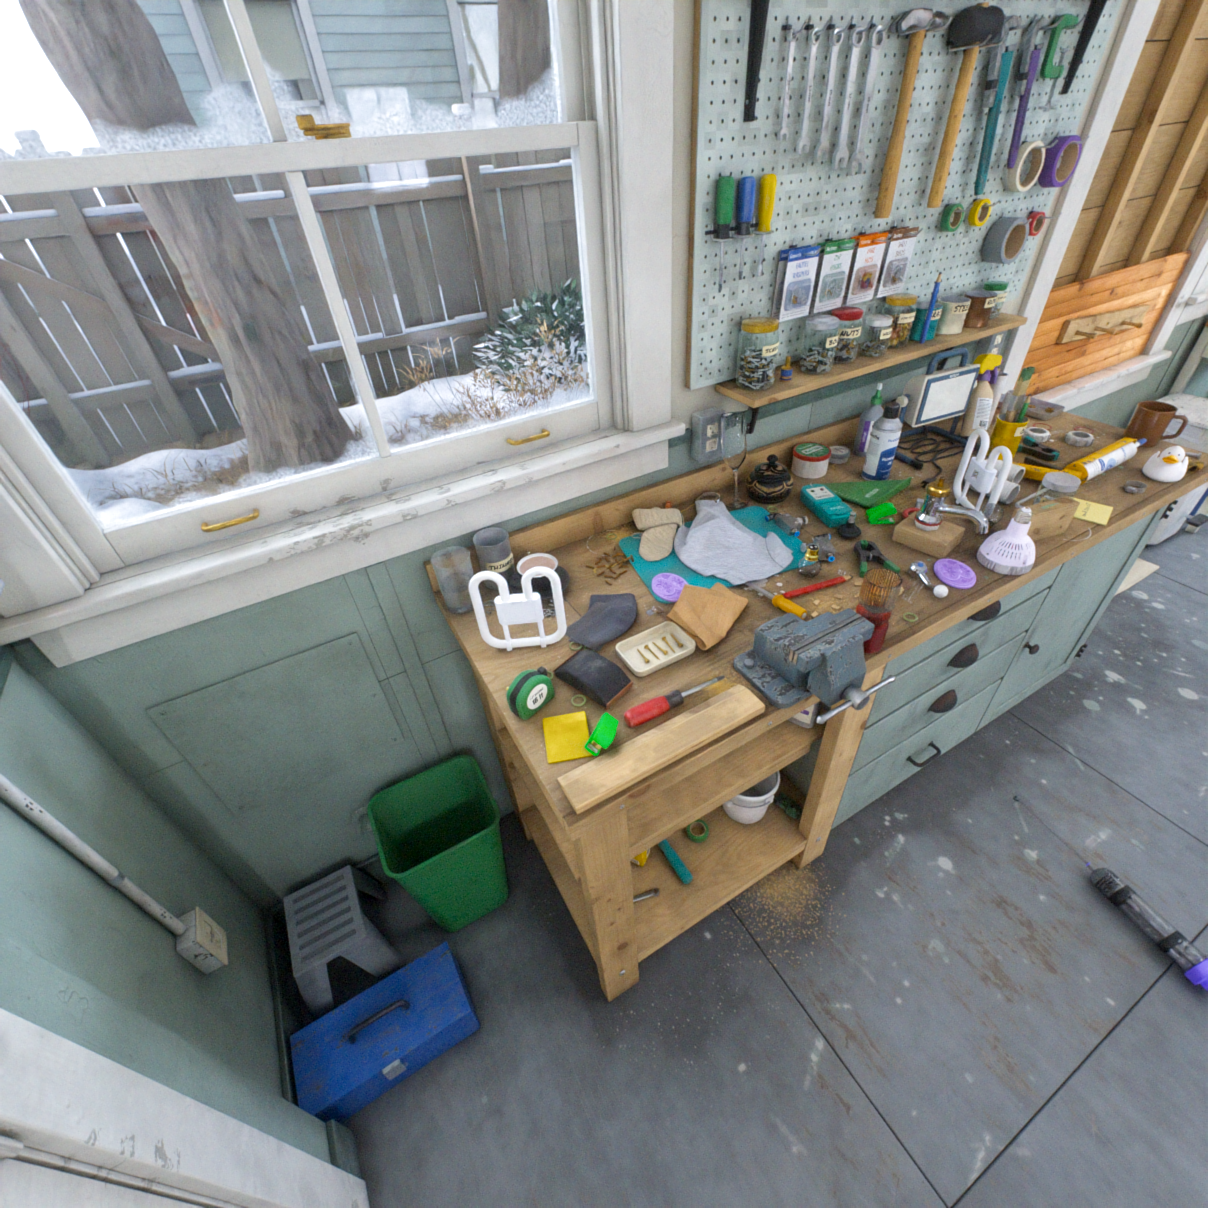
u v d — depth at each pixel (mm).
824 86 1090
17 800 792
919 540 1247
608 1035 1373
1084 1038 1321
